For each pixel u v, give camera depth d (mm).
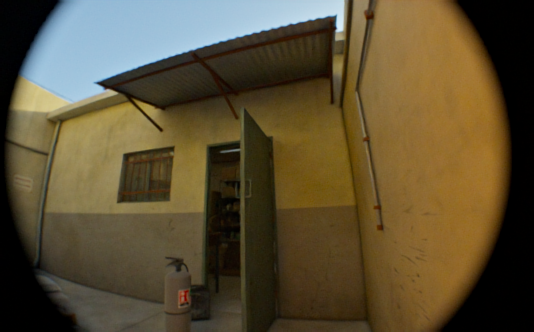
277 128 2744
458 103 452
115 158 3421
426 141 642
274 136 2725
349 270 2090
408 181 823
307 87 2783
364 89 1373
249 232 1741
